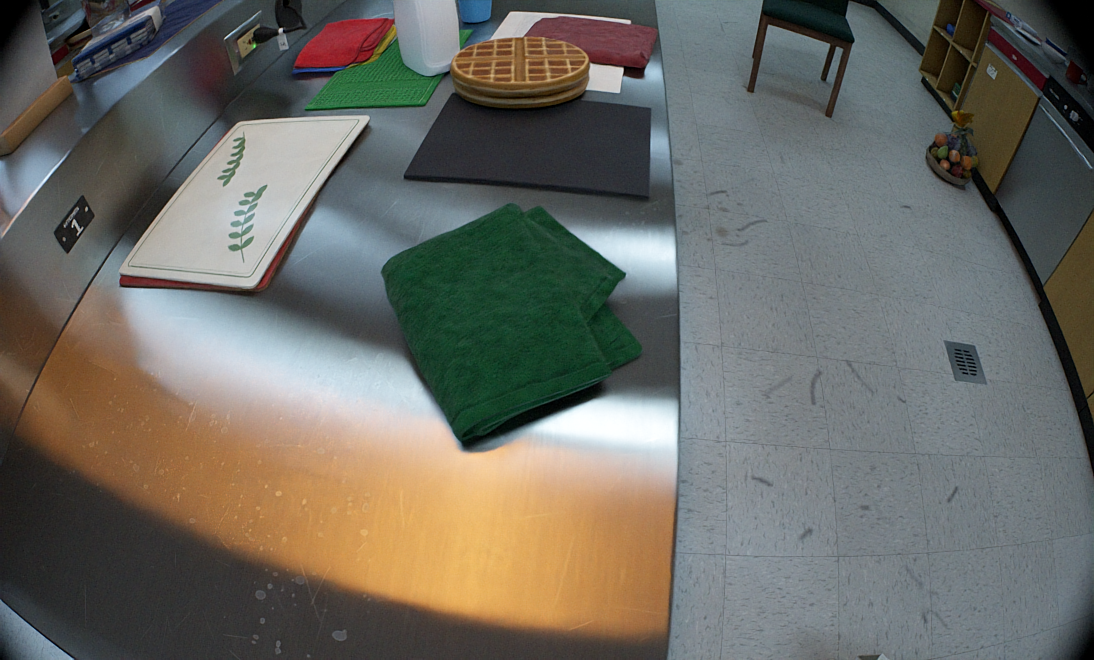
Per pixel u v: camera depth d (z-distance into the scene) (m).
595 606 0.321
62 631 0.273
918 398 1.451
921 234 1.899
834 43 2.088
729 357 1.545
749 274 1.733
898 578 1.139
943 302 1.683
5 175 0.416
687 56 2.711
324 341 0.439
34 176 0.394
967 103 2.085
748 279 1.720
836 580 1.157
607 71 0.707
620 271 0.475
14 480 0.344
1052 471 1.257
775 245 1.817
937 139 2.089
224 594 0.315
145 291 0.480
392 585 0.328
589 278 0.447
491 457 0.382
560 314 0.414
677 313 0.455
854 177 2.095
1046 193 1.546
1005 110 1.753
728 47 2.838
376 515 0.355
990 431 1.368
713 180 2.021
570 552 0.342
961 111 1.939
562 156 0.574
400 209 0.532
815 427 1.408
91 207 0.472
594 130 0.605
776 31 3.106
